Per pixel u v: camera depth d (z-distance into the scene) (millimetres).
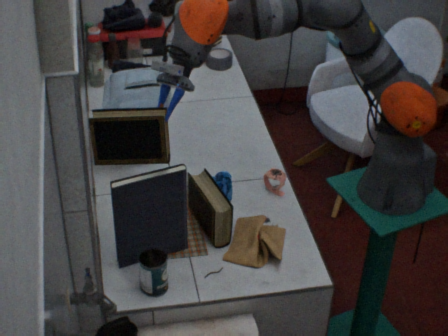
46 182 1324
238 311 2049
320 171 4082
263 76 4507
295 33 4371
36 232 1097
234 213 2310
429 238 3651
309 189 3952
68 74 1520
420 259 3527
